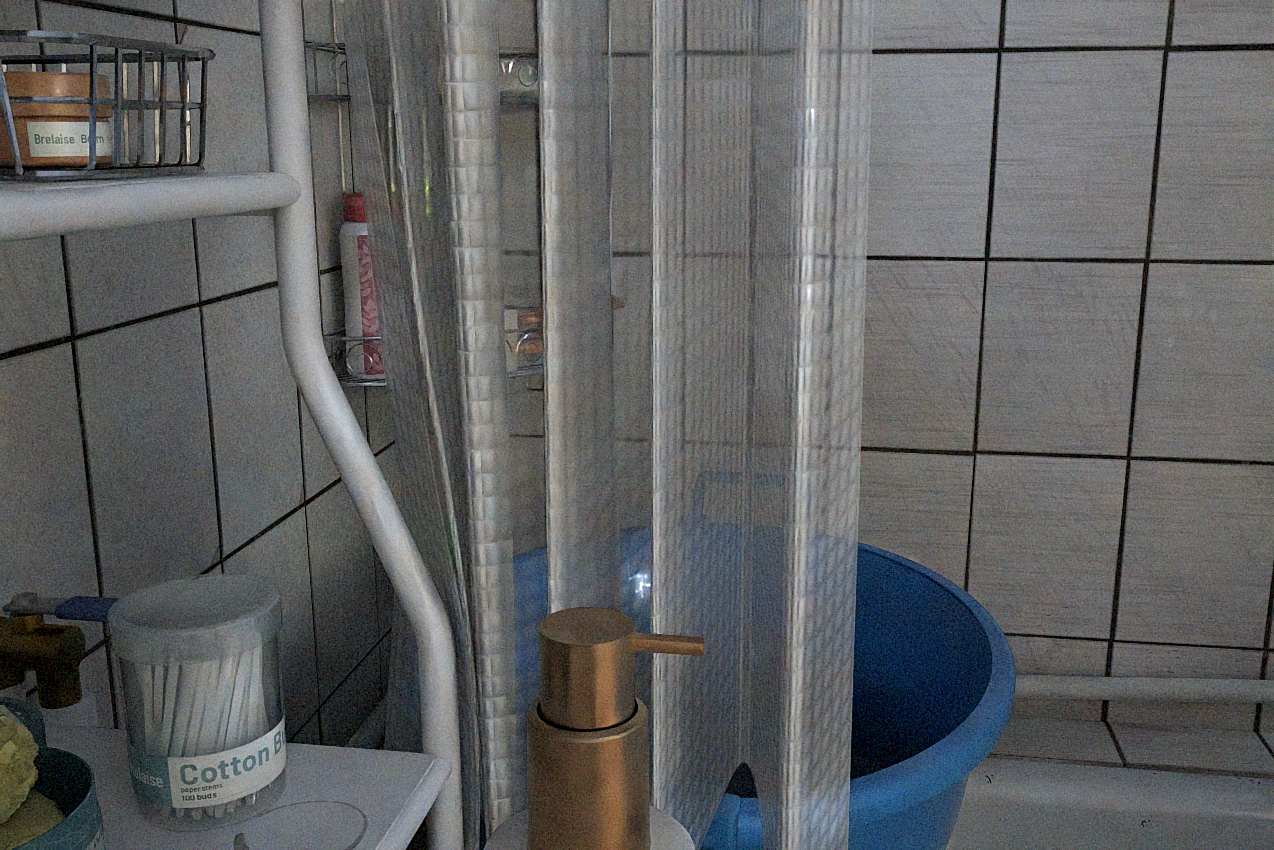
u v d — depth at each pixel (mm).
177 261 878
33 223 328
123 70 471
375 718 1225
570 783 291
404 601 523
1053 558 1298
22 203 324
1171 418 1246
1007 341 1254
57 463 750
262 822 485
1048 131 1202
